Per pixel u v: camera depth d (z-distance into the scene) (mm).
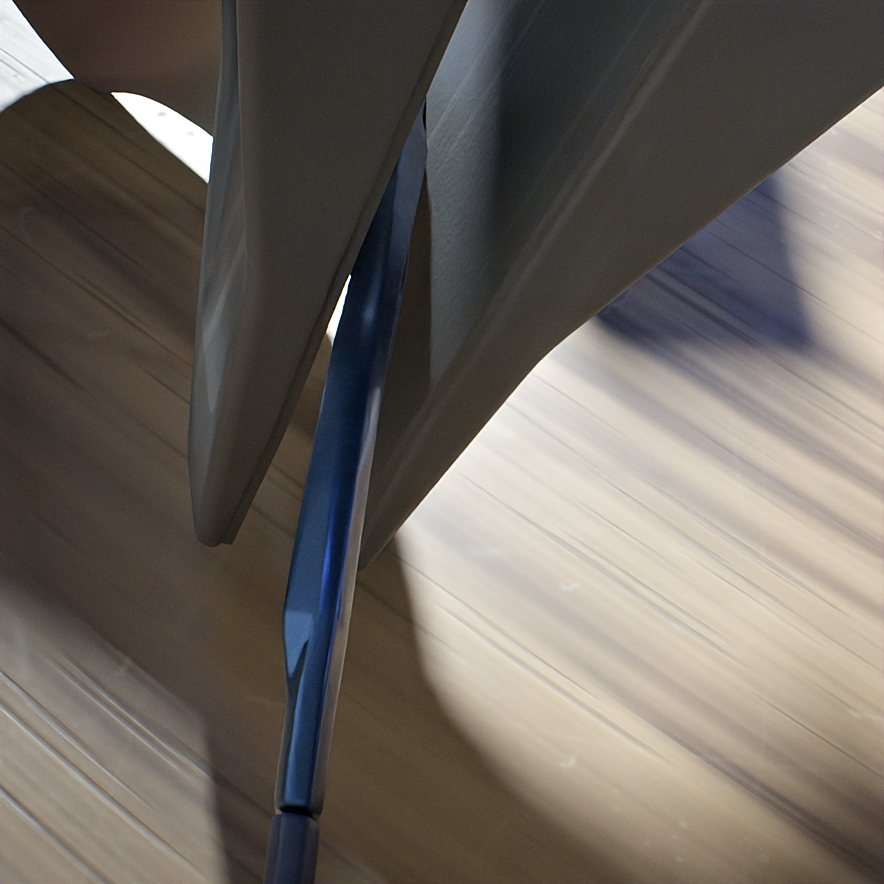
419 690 162
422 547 173
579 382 193
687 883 154
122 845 144
